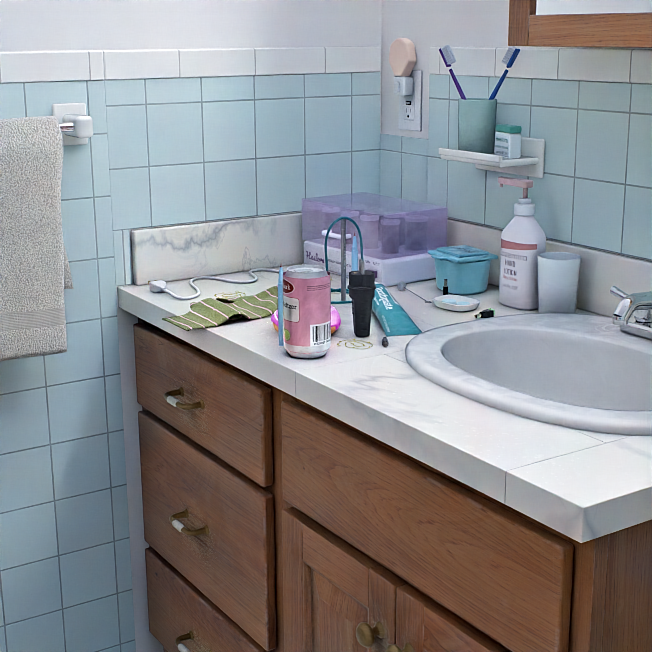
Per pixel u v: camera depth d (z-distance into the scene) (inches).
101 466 80.71
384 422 52.30
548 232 73.45
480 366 64.73
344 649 59.93
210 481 71.27
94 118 74.94
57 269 72.26
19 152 69.20
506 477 45.33
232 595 70.92
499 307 71.93
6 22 70.71
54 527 79.72
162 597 81.28
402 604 54.32
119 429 80.87
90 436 79.74
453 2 78.46
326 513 59.43
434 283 78.86
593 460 46.32
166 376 74.84
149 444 79.16
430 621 52.51
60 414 78.13
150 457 79.35
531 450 47.46
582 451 47.31
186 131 78.77
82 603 82.24
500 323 65.84
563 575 44.48
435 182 82.76
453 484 50.37
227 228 81.46
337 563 59.11
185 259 80.15
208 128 79.64
